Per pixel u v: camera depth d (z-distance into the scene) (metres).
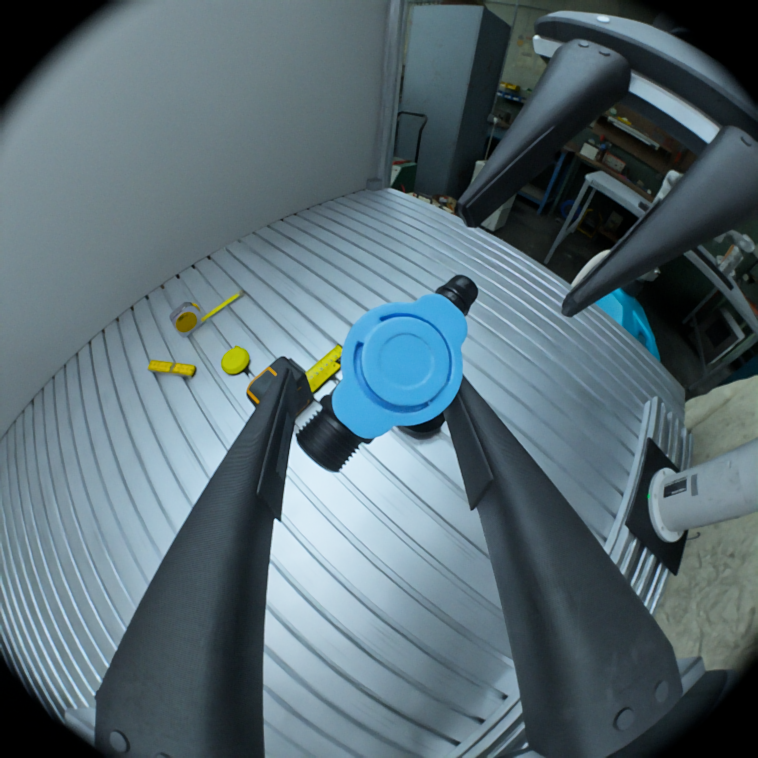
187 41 0.161
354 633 0.233
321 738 0.146
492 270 0.578
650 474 0.295
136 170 0.290
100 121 0.170
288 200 0.616
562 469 0.356
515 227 2.239
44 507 0.226
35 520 0.208
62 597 0.160
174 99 0.241
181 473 0.308
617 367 0.469
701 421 0.835
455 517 0.311
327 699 0.188
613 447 0.368
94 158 0.209
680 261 1.679
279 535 0.286
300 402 0.350
